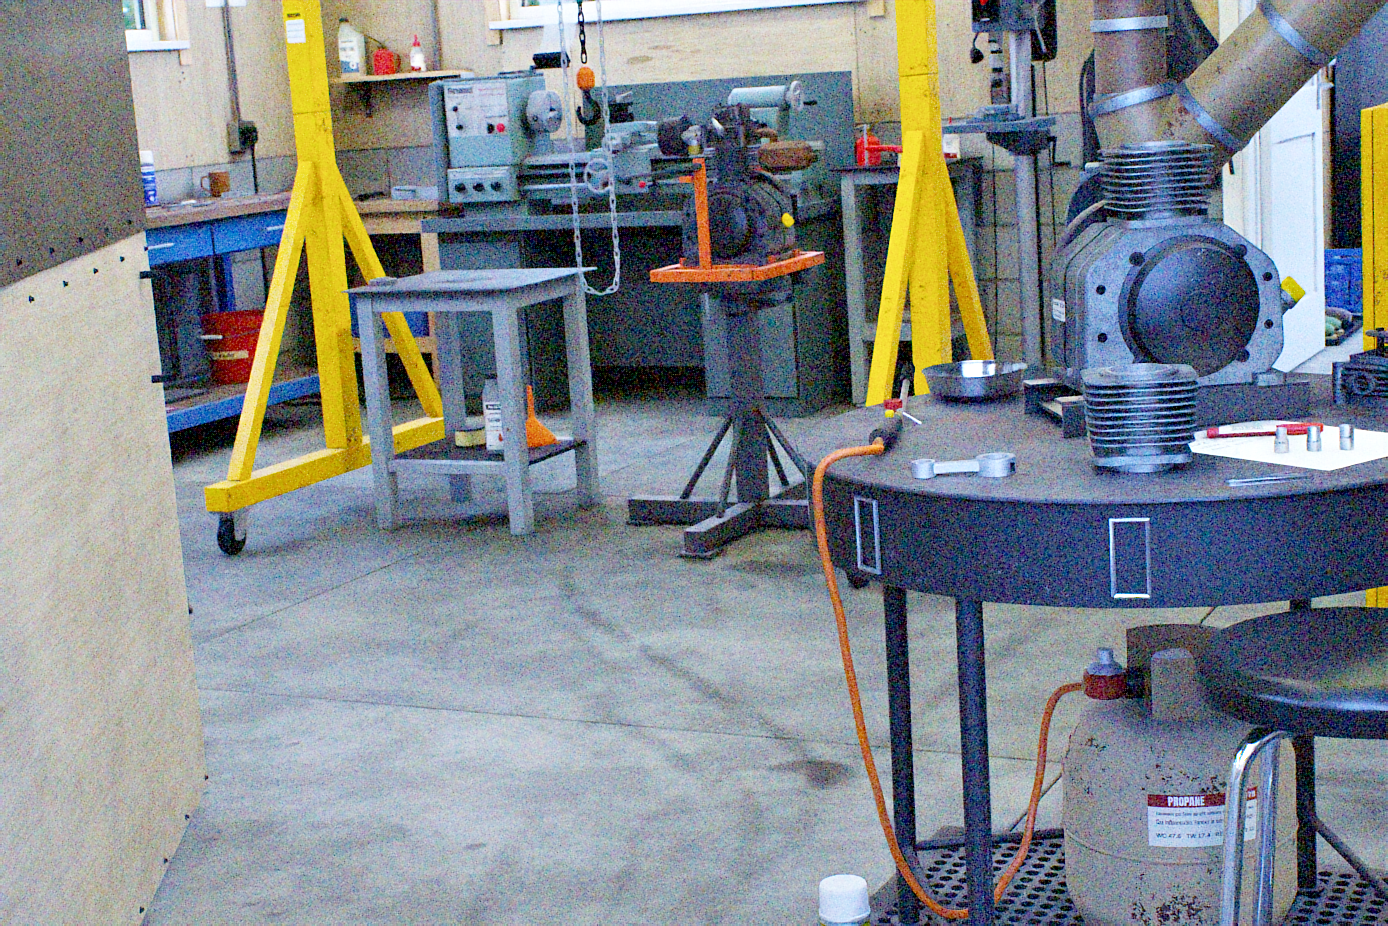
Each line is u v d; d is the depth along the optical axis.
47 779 2.822
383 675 4.745
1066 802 2.941
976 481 2.490
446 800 3.897
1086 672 2.913
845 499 2.607
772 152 5.711
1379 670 2.109
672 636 4.902
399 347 6.828
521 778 3.990
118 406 3.437
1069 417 2.716
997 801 3.698
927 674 4.470
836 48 8.108
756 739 4.123
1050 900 3.252
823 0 8.055
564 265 8.361
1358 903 3.147
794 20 8.160
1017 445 2.692
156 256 7.373
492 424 6.211
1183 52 7.523
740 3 8.205
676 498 6.081
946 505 2.457
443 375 6.558
